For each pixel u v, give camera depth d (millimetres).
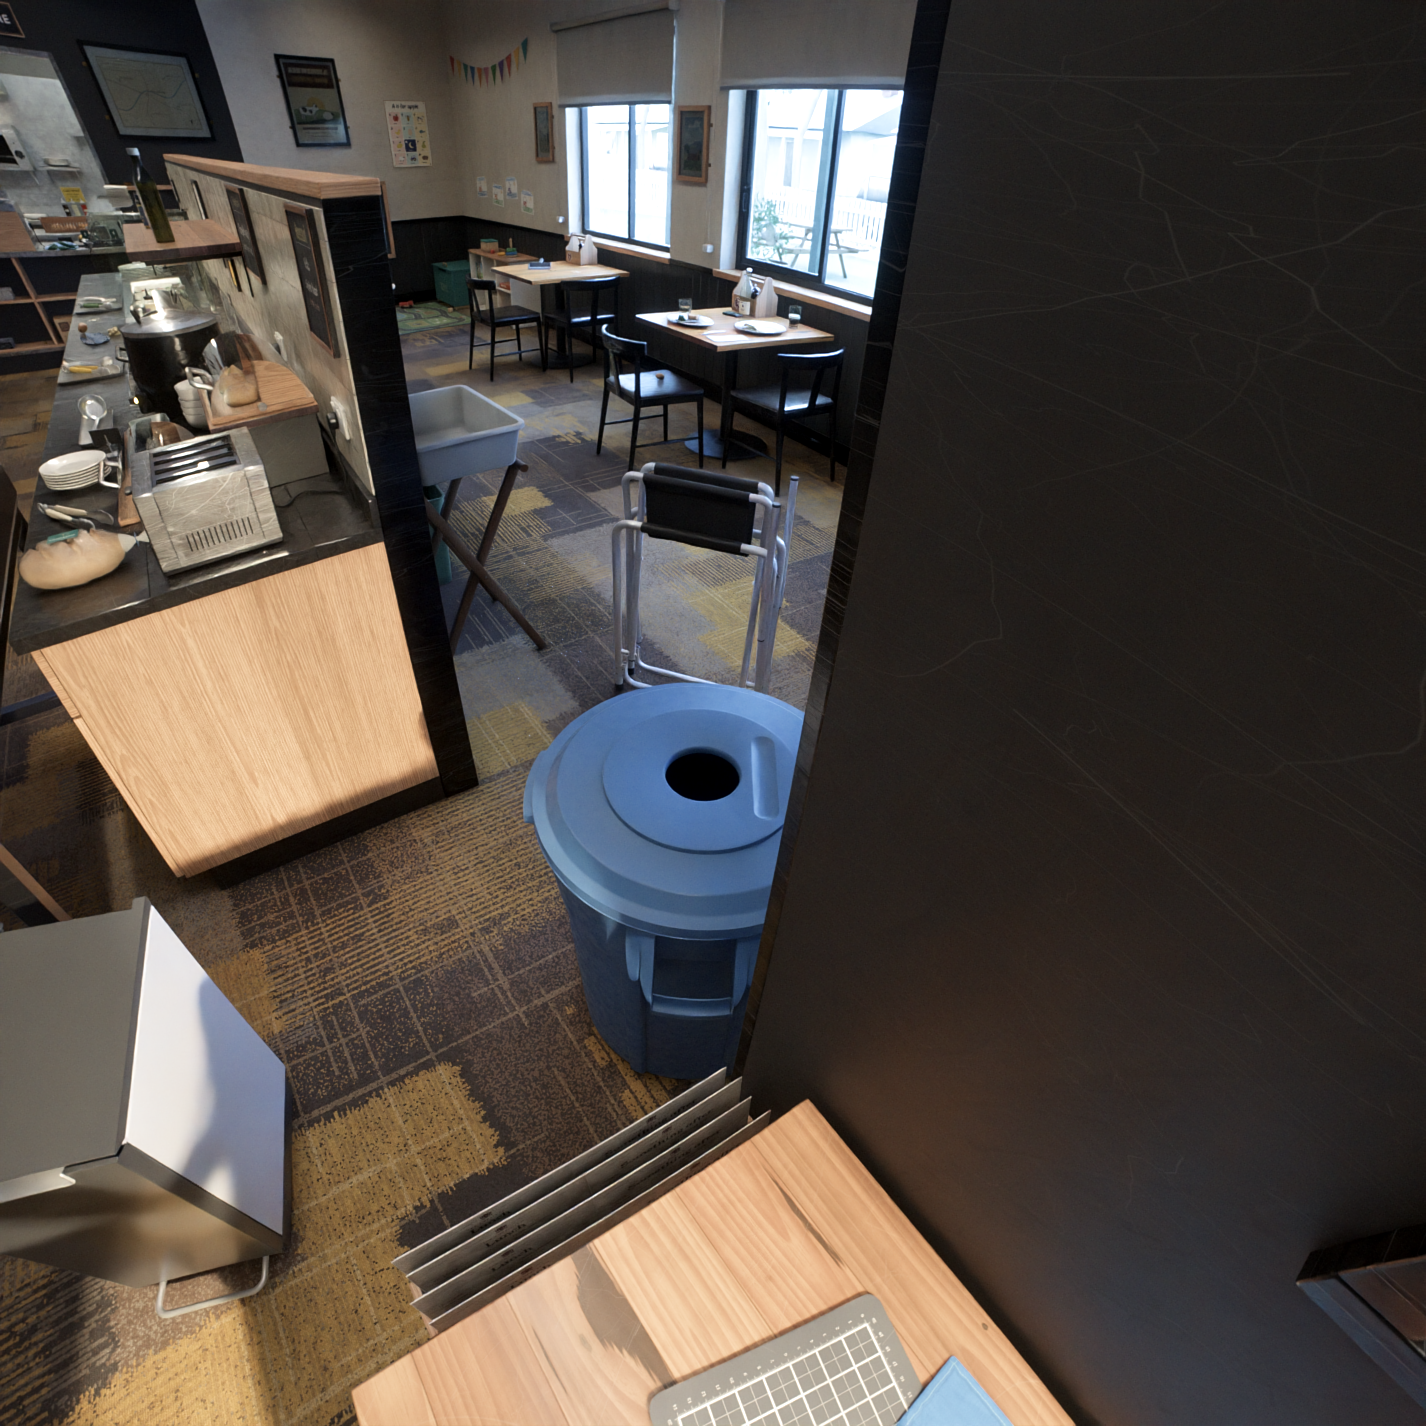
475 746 2380
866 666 447
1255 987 290
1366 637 214
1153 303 232
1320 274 190
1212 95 195
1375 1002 247
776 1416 515
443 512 2606
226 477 1373
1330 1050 268
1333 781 238
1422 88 163
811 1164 678
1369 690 218
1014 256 268
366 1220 1336
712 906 1111
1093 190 232
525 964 1816
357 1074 1566
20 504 3688
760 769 1307
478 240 7253
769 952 706
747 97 3819
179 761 1614
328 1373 1137
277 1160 1306
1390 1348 265
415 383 5253
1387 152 171
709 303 4688
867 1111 654
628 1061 1619
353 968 1767
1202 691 273
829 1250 617
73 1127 835
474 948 1839
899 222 304
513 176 6142
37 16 4887
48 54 5004
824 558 3405
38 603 1338
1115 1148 396
